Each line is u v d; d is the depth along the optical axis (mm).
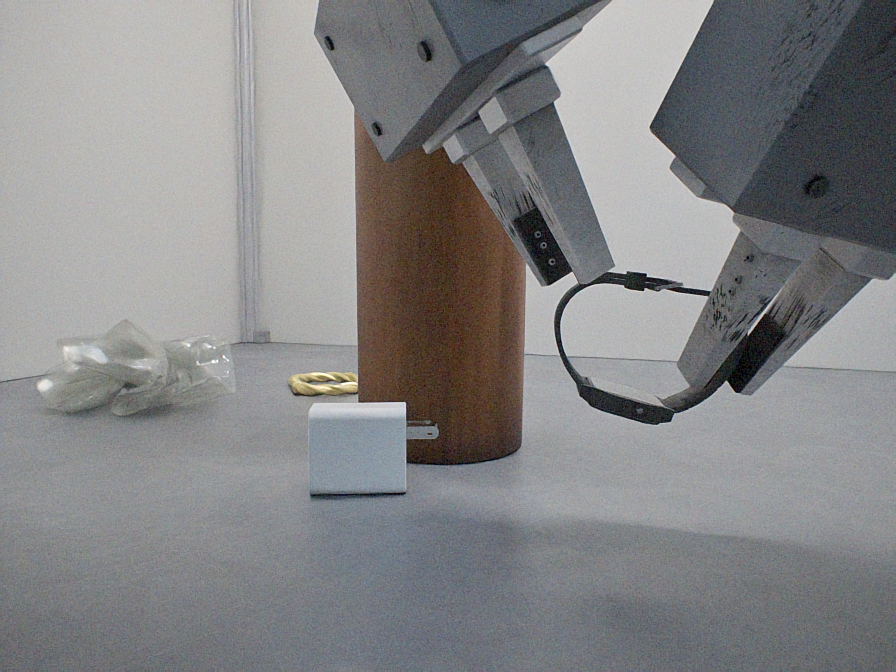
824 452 403
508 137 231
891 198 186
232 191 949
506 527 282
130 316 778
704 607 216
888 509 307
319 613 211
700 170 195
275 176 959
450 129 268
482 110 231
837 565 248
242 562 247
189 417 486
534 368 740
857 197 184
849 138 171
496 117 225
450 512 299
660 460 384
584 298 832
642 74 787
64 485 333
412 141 275
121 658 186
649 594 225
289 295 969
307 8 919
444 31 182
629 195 804
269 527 281
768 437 439
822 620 209
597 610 214
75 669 181
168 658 186
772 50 175
